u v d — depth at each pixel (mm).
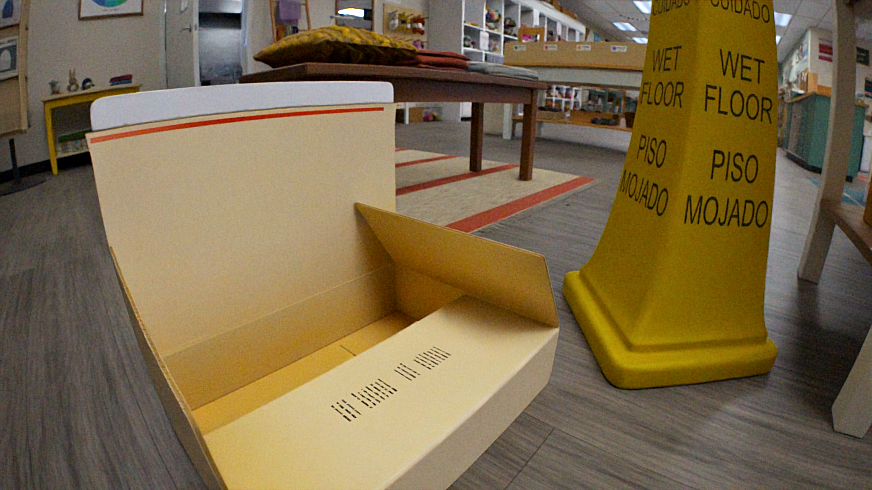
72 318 571
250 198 428
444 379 384
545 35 7000
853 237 451
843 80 582
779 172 2764
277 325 495
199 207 383
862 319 557
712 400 438
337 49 850
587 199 1454
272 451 285
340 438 306
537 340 447
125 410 397
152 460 336
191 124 355
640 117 552
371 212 537
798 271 800
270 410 331
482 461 383
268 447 289
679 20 425
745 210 445
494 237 1040
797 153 3812
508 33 6054
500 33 5893
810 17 4776
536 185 1634
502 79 1330
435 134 3678
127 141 308
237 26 7179
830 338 521
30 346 466
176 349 390
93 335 534
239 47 7396
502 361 411
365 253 589
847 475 250
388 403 350
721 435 378
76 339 515
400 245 568
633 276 531
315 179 492
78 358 471
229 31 7114
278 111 428
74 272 752
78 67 2453
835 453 290
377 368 400
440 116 5844
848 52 549
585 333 596
